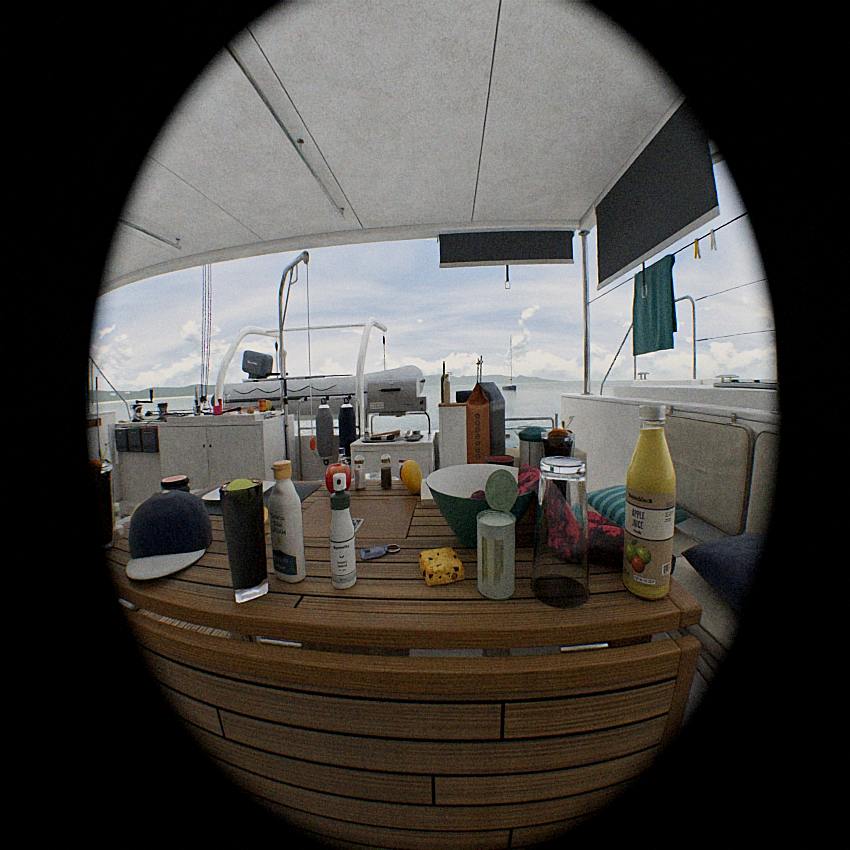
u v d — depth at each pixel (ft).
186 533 1.858
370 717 1.304
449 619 1.423
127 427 9.786
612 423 7.283
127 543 1.978
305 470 11.127
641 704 1.235
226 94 4.034
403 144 5.712
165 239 7.593
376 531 2.348
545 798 1.286
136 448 9.426
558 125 5.201
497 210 8.197
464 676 1.267
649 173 5.254
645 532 1.398
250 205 7.170
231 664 1.331
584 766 1.266
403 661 1.332
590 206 7.920
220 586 1.635
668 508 1.360
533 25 3.445
